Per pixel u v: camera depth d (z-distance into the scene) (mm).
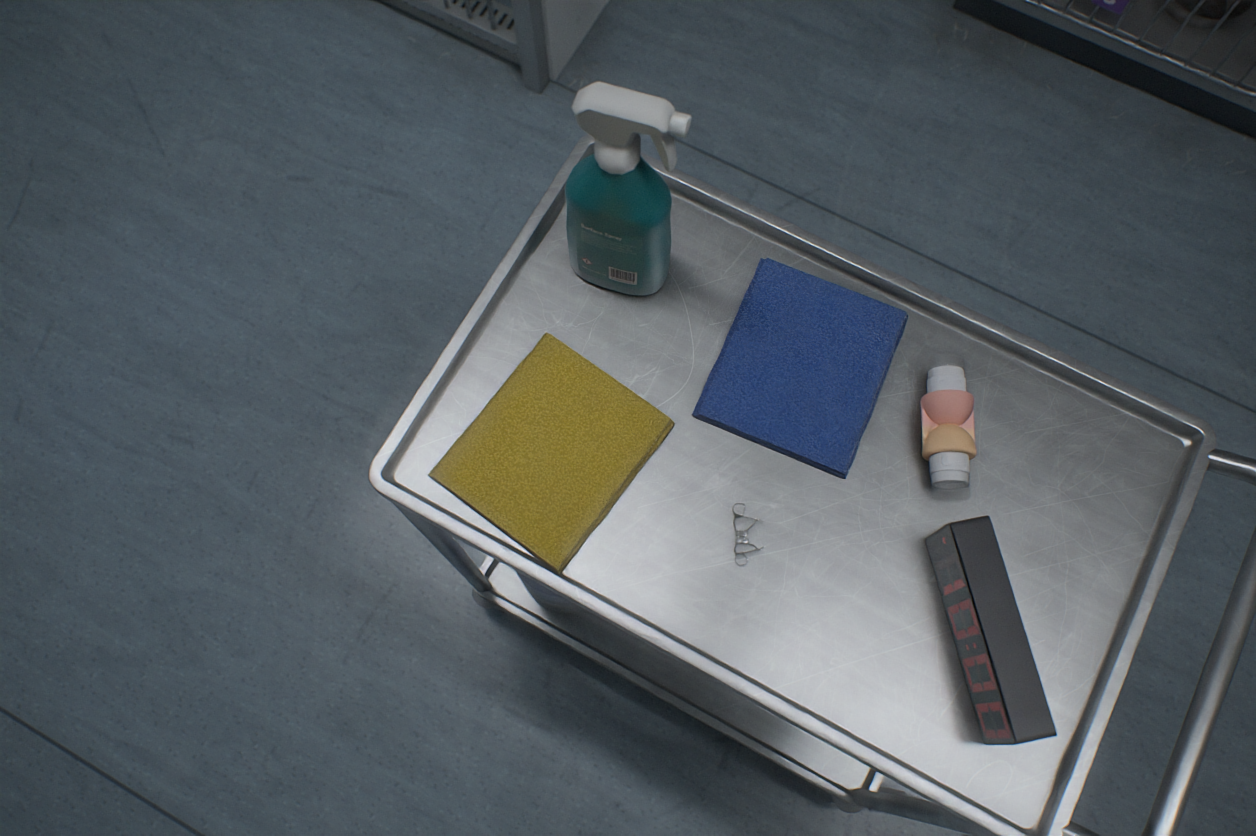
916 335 989
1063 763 870
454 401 971
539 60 1931
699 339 989
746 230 1024
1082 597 913
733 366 966
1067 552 926
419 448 957
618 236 892
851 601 913
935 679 893
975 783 867
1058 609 910
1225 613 871
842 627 906
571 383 962
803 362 966
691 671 1545
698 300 1001
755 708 1529
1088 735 859
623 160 799
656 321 995
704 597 915
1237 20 1860
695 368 980
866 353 970
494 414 953
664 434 954
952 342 987
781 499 941
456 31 2062
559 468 936
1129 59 1970
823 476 948
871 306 983
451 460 940
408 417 945
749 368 966
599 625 1566
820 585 917
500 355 985
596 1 2025
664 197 865
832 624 907
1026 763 872
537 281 1008
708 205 1029
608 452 941
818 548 927
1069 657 898
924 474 948
